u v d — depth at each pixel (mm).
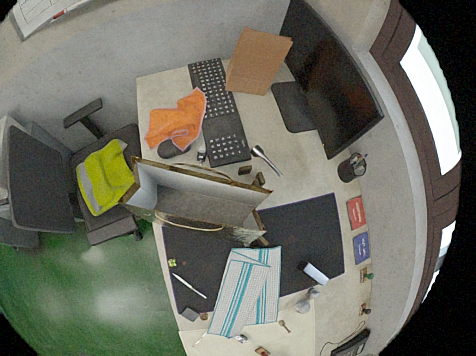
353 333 540
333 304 609
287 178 750
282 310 623
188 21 688
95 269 1366
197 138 784
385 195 571
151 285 1340
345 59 445
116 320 1251
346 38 561
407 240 425
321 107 633
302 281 648
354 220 684
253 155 770
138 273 1364
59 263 1368
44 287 1291
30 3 264
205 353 580
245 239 594
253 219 521
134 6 556
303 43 611
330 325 579
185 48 826
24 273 1310
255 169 762
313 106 678
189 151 786
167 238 706
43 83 717
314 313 606
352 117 494
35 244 1342
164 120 807
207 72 859
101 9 514
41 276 1321
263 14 693
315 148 776
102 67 792
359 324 550
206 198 736
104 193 995
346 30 536
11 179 556
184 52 847
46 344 1018
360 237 664
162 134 799
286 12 625
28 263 1347
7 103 675
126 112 1160
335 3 502
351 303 598
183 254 691
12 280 1260
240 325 602
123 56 775
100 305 1283
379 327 420
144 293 1323
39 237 1424
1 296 1112
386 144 535
